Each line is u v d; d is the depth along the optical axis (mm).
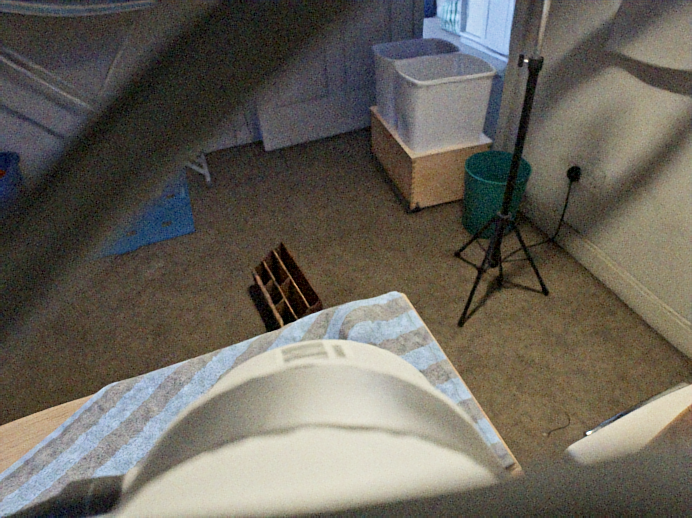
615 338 1302
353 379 70
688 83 1051
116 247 1797
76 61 1915
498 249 1343
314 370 72
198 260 1708
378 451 51
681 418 266
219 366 421
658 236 1232
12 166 1881
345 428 56
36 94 1938
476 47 3627
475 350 1308
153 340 1410
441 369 405
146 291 1590
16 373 1331
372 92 2406
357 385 68
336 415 58
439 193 1844
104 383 1288
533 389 1195
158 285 1611
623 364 1229
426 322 1401
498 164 1703
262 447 52
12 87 1898
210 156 2381
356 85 2356
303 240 1766
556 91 1456
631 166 1256
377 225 1814
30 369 1339
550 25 1383
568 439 1075
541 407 1151
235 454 51
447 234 1740
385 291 1517
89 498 95
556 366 1246
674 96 1082
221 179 2182
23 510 97
